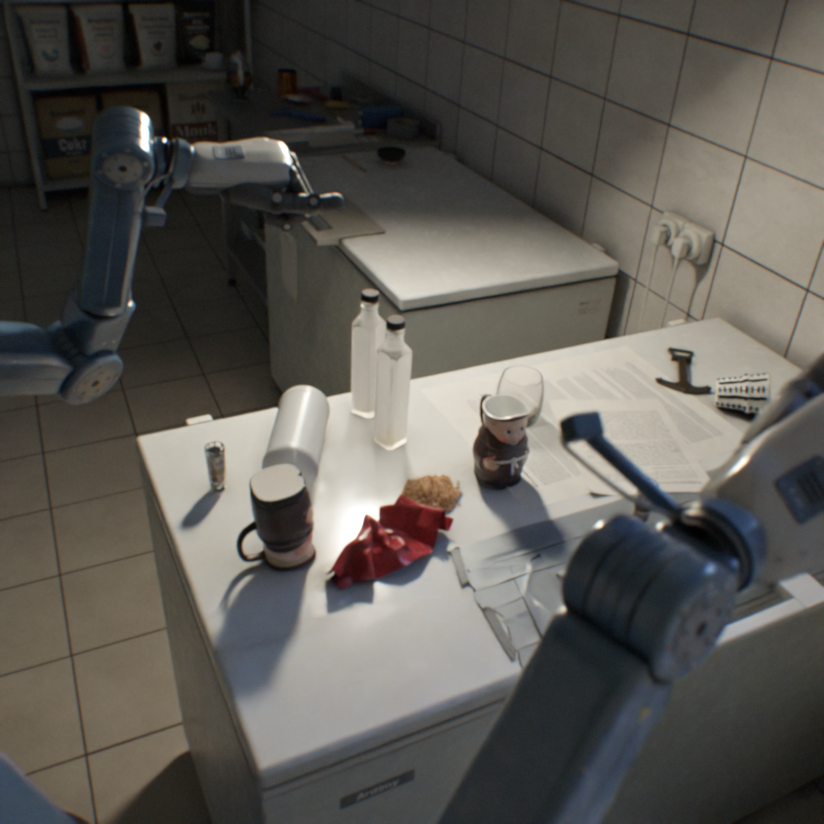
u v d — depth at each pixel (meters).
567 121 2.297
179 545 1.188
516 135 2.535
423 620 1.097
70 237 4.206
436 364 2.060
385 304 2.006
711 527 0.531
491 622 1.097
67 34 4.193
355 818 1.044
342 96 3.433
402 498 1.270
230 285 3.842
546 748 0.490
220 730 1.159
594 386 1.612
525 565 1.191
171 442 1.388
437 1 2.782
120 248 1.180
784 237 1.728
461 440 1.439
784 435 0.563
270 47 4.406
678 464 1.415
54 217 4.415
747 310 1.860
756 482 0.548
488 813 0.500
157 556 1.494
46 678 2.009
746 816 1.810
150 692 1.995
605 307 2.214
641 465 1.407
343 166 2.670
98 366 1.342
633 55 2.013
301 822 0.994
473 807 0.508
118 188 1.088
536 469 1.382
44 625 2.143
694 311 2.011
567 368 1.663
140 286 3.788
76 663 2.051
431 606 1.119
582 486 1.351
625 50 2.034
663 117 1.968
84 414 2.933
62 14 4.132
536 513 1.290
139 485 2.631
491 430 1.284
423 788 1.079
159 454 1.359
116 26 4.255
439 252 2.135
